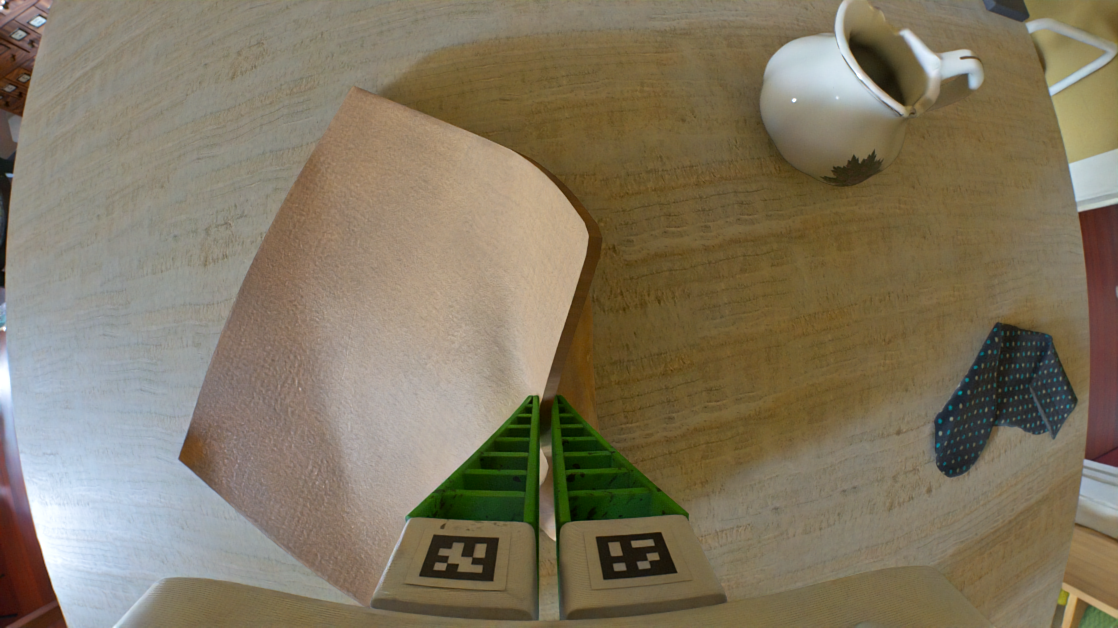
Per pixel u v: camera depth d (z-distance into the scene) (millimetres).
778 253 223
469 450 178
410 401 195
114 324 226
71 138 228
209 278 225
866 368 222
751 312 223
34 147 229
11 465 1134
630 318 223
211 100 227
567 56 225
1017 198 221
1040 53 629
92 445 225
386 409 203
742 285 223
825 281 222
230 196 226
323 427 218
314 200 220
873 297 222
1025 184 221
